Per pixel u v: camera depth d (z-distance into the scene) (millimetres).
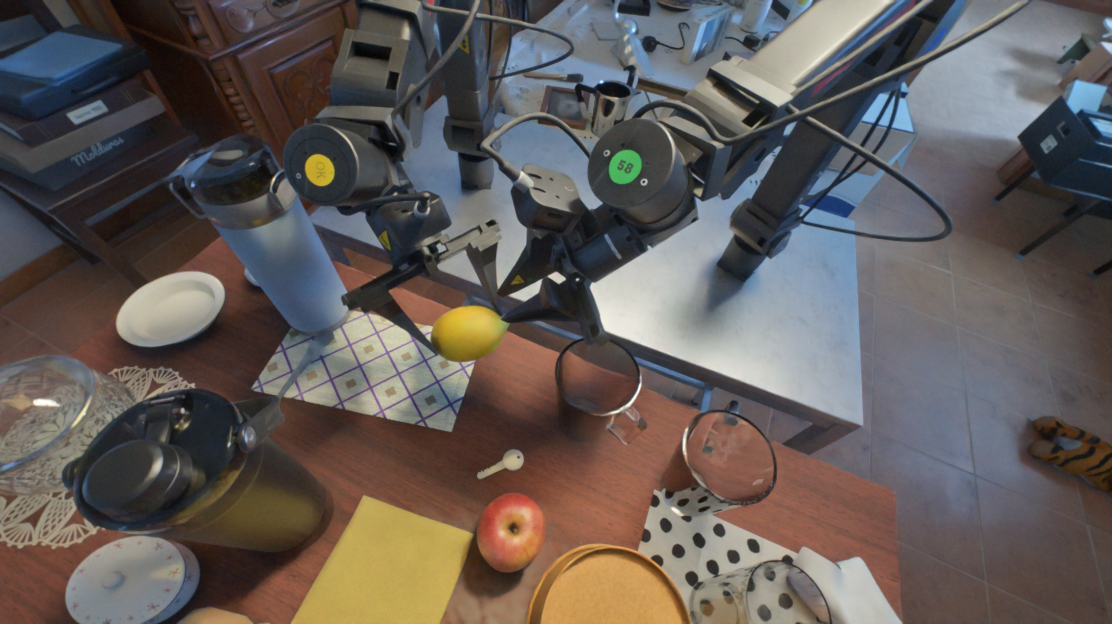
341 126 364
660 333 631
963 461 1464
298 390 531
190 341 558
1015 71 3390
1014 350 1763
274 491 335
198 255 638
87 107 1149
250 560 429
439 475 490
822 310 684
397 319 415
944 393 1614
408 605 417
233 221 403
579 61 1289
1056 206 2378
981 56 3503
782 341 642
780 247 632
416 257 429
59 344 1421
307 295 506
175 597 380
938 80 3172
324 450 495
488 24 2525
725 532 482
